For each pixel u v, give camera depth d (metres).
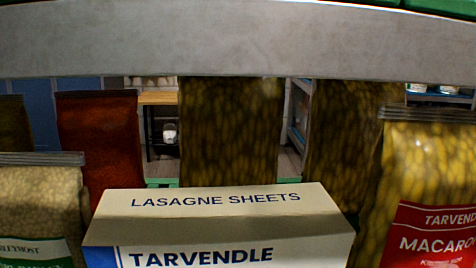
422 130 0.319
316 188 0.371
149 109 2.282
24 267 0.302
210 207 0.330
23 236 0.288
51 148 1.855
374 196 0.353
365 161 0.578
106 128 0.548
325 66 0.138
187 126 0.565
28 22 0.121
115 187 0.589
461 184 0.301
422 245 0.325
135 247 0.270
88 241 0.269
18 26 0.121
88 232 0.281
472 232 0.318
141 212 0.316
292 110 2.316
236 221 0.309
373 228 0.346
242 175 0.581
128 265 0.278
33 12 0.120
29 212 0.287
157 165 2.070
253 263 0.294
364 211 0.368
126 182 0.592
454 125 0.319
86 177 0.573
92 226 0.290
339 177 0.592
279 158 2.227
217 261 0.287
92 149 0.554
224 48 0.132
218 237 0.285
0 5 0.118
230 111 0.542
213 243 0.278
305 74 0.139
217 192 0.358
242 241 0.281
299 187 0.373
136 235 0.282
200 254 0.281
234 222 0.307
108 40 0.128
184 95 0.553
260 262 0.294
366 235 0.357
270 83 0.557
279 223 0.307
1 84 1.679
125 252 0.271
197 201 0.339
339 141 0.565
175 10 0.125
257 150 0.572
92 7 0.122
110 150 0.561
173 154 2.241
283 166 2.111
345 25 0.132
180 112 0.564
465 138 0.316
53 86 1.714
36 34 0.124
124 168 0.583
